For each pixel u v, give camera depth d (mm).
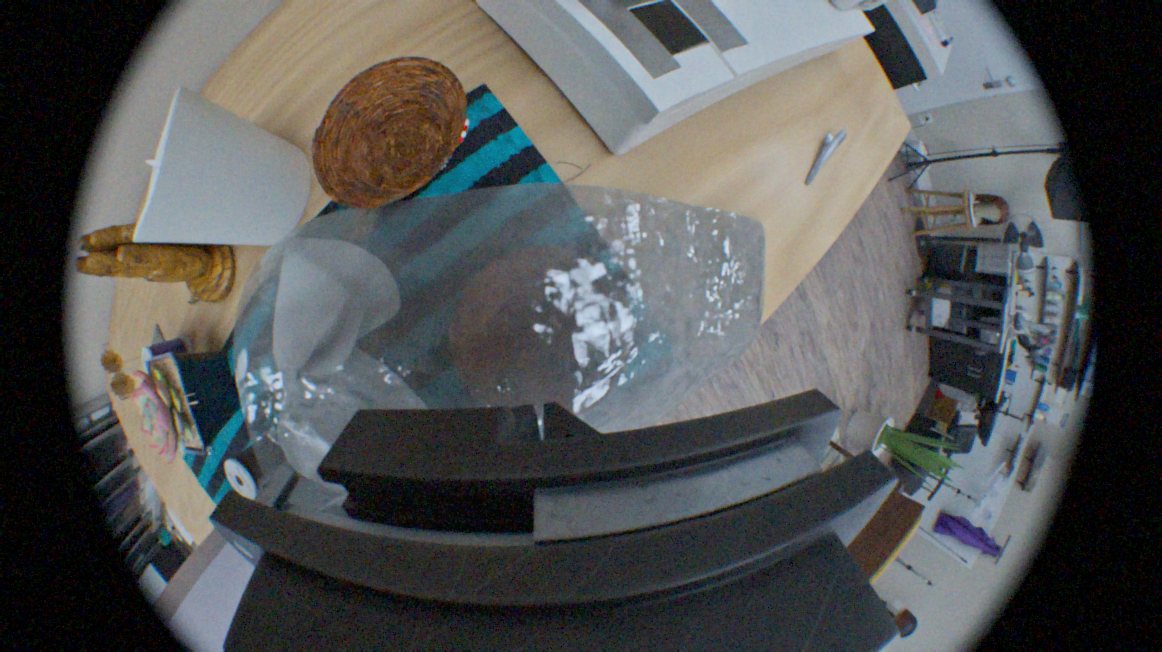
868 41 239
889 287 1366
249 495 110
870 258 1286
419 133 158
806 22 122
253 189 98
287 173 124
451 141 132
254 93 120
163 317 119
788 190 216
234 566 81
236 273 144
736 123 200
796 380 1256
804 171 218
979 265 911
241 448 154
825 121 217
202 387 107
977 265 930
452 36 153
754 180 209
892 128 244
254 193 100
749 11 114
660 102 115
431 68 121
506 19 140
